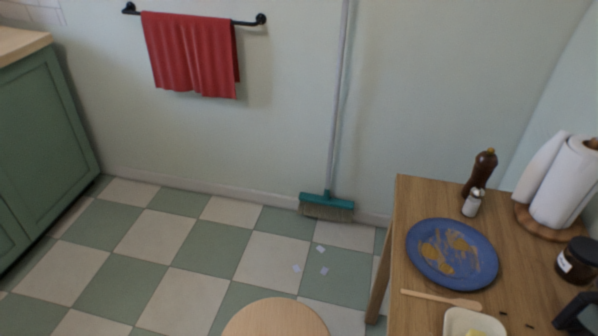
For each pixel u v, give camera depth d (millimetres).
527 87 1362
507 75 1354
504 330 732
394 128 1604
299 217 2023
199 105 1782
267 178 1973
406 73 1444
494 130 1499
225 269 1765
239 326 1080
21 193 1640
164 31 1480
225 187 2083
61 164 1843
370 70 1471
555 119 1236
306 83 1573
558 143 909
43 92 1666
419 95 1486
